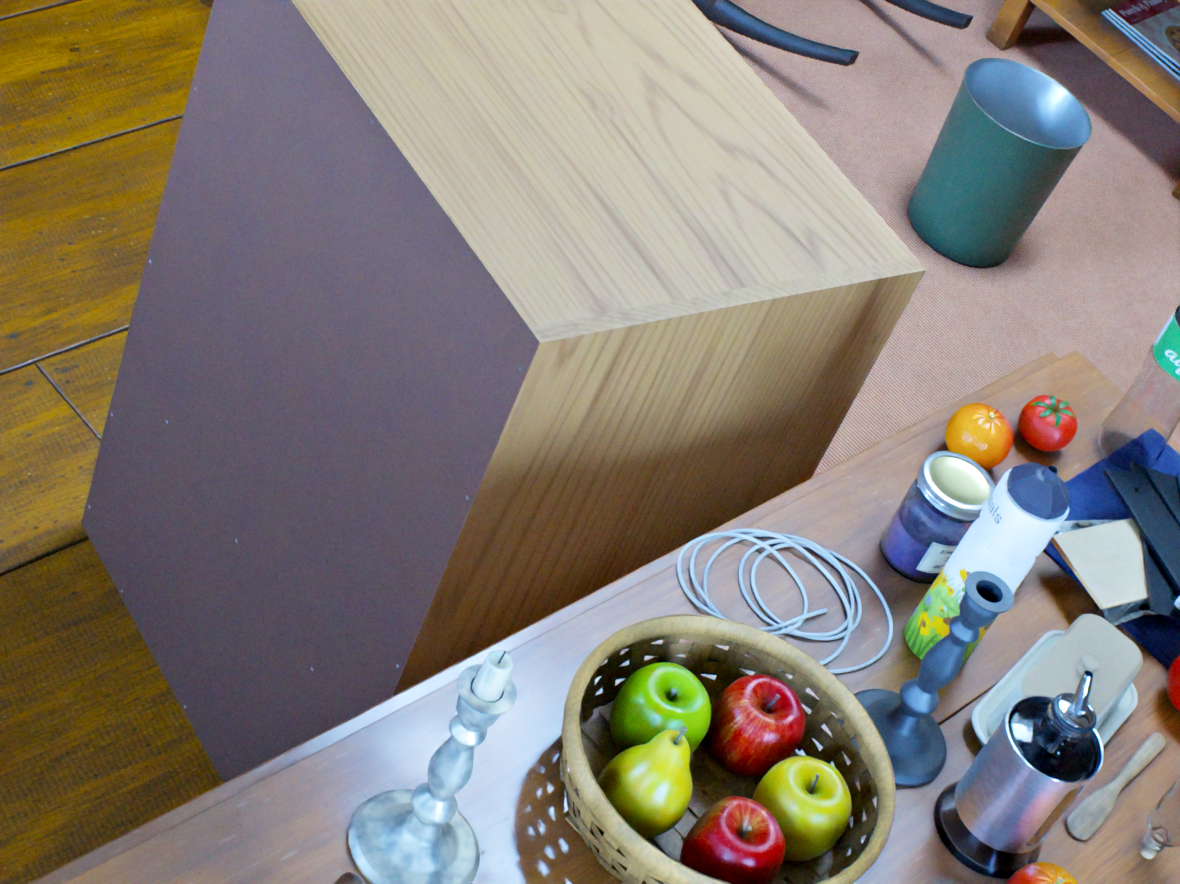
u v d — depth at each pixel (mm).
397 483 2116
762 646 1815
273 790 1644
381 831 1631
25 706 2543
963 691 1949
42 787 2475
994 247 3729
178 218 2390
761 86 2272
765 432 2207
